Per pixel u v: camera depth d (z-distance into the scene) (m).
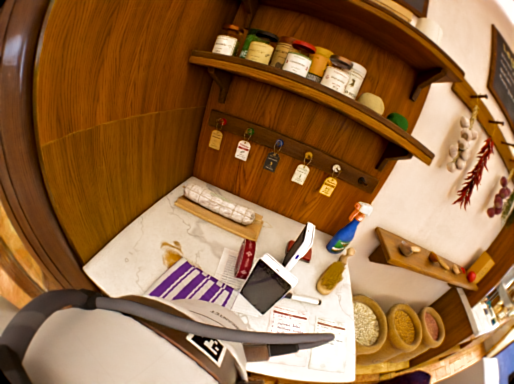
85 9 0.076
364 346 0.489
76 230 0.241
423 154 0.341
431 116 0.424
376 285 0.825
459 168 0.379
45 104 0.108
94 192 0.277
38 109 0.099
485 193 0.422
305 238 0.390
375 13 0.225
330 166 0.579
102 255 0.316
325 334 0.062
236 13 0.426
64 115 0.152
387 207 0.622
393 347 0.526
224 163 0.686
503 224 0.367
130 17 0.160
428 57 0.248
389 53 0.370
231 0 0.357
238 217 0.552
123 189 0.371
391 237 0.619
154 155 0.450
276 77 0.363
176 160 0.580
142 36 0.214
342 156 0.569
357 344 0.498
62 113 0.146
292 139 0.573
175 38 0.294
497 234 0.441
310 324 0.361
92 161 0.249
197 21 0.315
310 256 0.547
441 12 0.194
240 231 0.547
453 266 0.530
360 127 0.511
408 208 0.597
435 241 0.617
